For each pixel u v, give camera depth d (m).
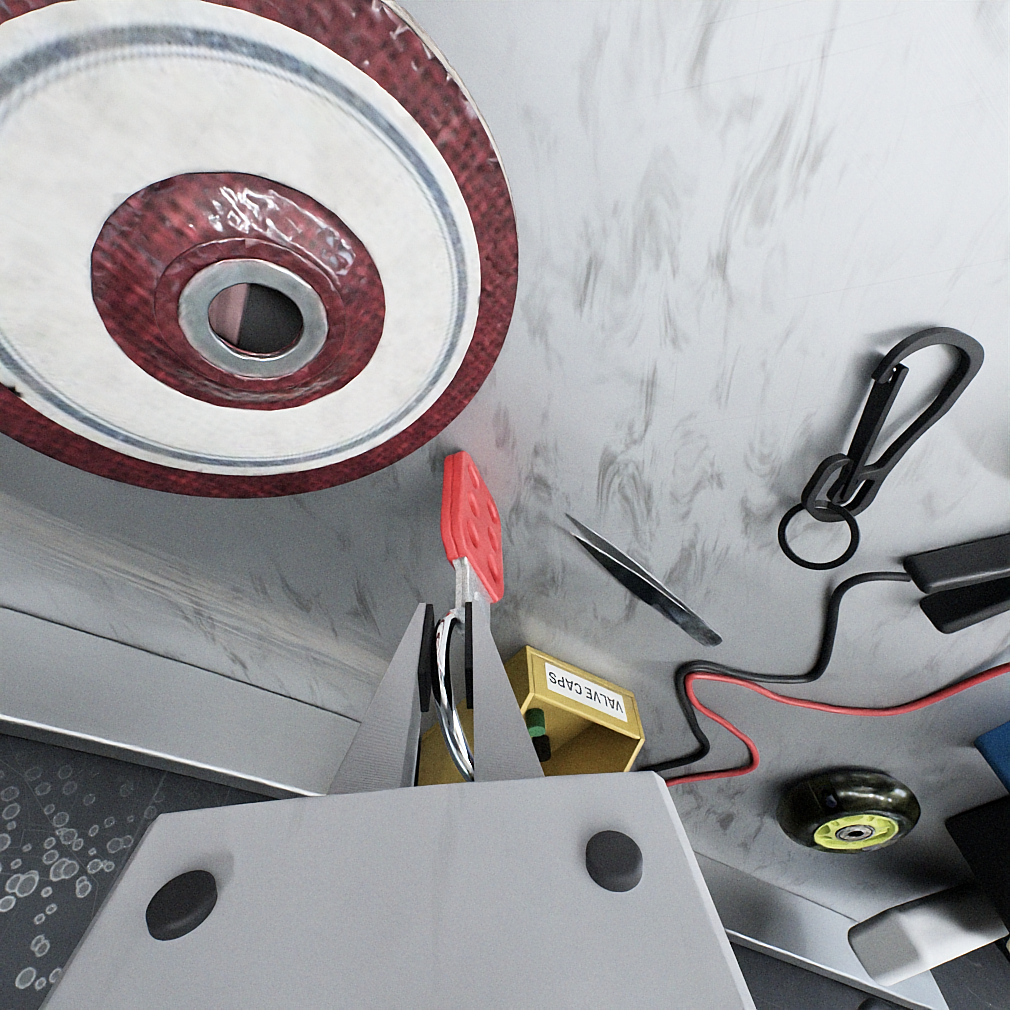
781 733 0.380
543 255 0.195
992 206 0.193
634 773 0.083
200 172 0.144
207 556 0.272
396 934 0.065
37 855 0.256
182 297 0.157
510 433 0.236
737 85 0.171
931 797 0.430
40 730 0.268
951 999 0.619
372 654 0.320
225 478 0.211
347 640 0.312
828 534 0.276
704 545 0.278
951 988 0.630
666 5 0.161
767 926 0.484
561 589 0.294
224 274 0.156
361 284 0.172
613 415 0.233
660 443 0.242
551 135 0.176
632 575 0.275
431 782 0.338
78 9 0.122
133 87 0.131
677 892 0.068
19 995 0.234
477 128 0.155
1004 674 0.344
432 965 0.062
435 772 0.339
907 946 0.437
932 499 0.265
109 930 0.068
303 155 0.147
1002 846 0.419
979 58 0.172
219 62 0.132
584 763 0.354
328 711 0.350
